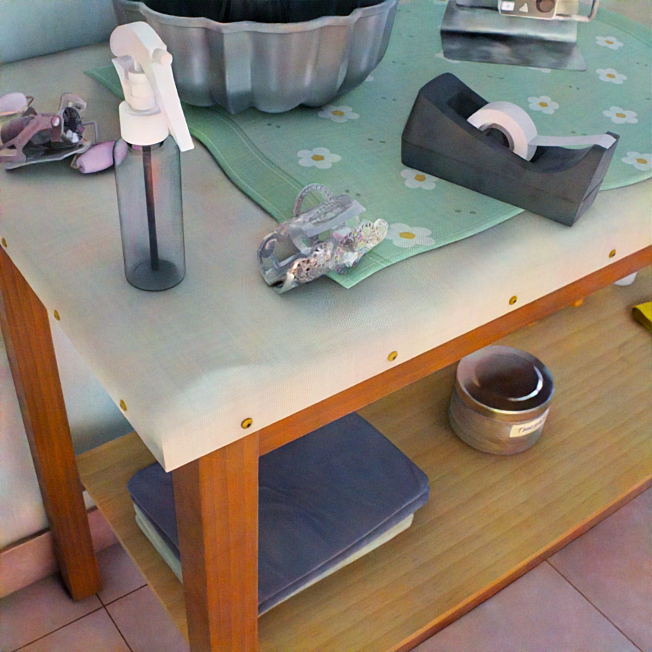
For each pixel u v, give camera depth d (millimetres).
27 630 1240
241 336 543
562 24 919
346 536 993
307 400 545
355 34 717
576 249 643
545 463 1189
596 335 1403
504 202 674
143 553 1046
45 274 586
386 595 1019
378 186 683
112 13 887
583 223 665
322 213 570
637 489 1196
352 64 738
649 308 1436
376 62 794
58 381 1019
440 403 1268
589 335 1402
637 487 1191
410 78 839
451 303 586
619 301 1475
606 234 659
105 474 1135
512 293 622
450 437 1218
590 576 1362
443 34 920
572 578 1358
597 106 817
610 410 1274
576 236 653
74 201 648
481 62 877
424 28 941
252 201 661
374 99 799
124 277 582
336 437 1108
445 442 1210
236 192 669
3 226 634
